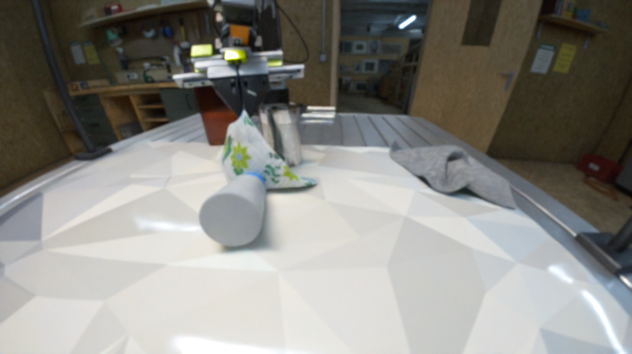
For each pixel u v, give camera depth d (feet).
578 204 5.084
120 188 0.996
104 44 7.028
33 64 6.151
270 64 0.960
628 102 5.785
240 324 0.458
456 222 0.786
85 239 0.669
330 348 0.419
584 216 4.594
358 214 0.833
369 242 0.696
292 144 1.144
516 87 6.592
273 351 0.412
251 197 0.612
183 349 0.403
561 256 0.613
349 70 29.108
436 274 0.580
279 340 0.431
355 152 1.459
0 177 5.456
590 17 4.987
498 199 0.905
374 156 1.395
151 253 0.634
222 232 0.613
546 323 0.432
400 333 0.443
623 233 0.539
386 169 1.213
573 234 0.712
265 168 0.913
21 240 0.627
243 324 0.459
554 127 7.111
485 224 0.773
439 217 0.815
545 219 0.794
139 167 1.227
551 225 0.759
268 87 0.993
